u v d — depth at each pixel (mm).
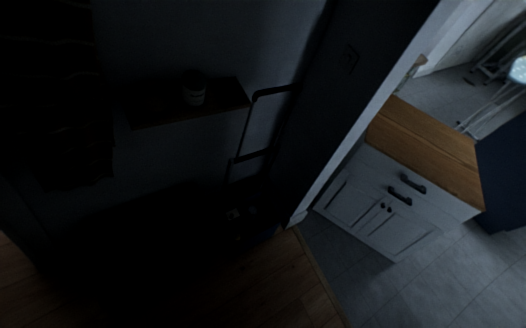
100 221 1472
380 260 2237
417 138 1894
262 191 1999
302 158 1762
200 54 1104
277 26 1215
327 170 1678
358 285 2059
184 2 930
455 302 2245
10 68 752
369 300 2022
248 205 2049
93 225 1464
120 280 1602
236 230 1981
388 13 1124
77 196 1310
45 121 870
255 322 1711
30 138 904
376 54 1201
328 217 2278
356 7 1233
